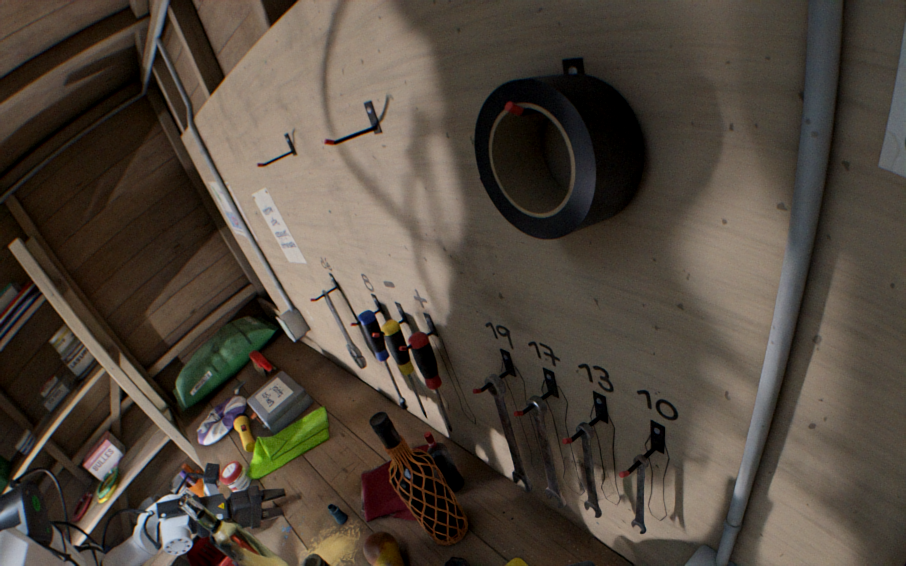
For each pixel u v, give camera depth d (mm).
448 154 326
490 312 503
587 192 227
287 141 437
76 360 872
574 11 156
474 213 377
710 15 127
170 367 1325
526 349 516
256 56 290
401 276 571
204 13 274
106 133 560
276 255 870
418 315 634
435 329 632
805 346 272
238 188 690
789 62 130
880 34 90
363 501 931
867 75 113
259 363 1246
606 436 546
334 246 631
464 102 263
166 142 762
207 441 1154
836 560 409
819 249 212
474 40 203
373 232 520
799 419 324
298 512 964
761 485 414
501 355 566
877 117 129
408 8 187
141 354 1193
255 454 1079
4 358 696
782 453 364
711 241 258
